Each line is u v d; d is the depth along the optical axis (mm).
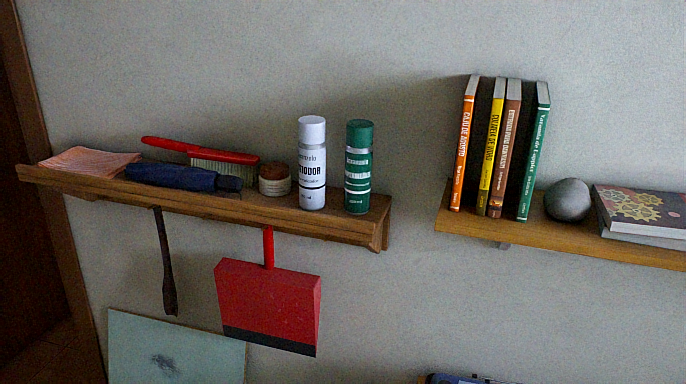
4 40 1225
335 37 1013
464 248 1131
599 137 955
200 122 1183
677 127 911
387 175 1108
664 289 1044
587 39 892
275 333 1276
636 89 904
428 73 992
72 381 2286
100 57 1184
